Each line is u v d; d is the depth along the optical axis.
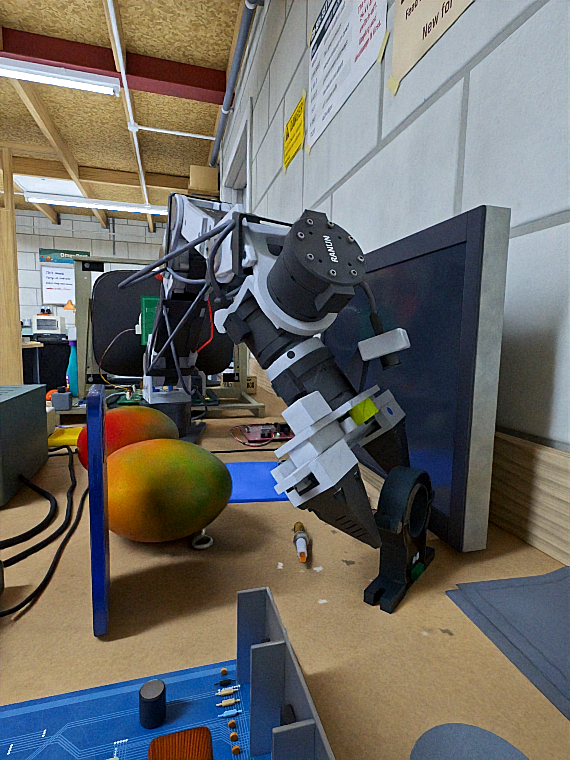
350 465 0.288
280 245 0.348
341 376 0.338
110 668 0.246
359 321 0.560
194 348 0.705
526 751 0.201
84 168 3.719
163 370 0.708
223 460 0.662
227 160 2.635
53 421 0.801
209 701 0.214
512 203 0.445
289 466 0.295
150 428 0.552
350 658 0.257
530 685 0.240
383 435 0.375
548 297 0.403
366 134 0.774
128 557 0.369
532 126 0.419
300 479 0.259
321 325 0.315
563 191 0.387
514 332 0.443
